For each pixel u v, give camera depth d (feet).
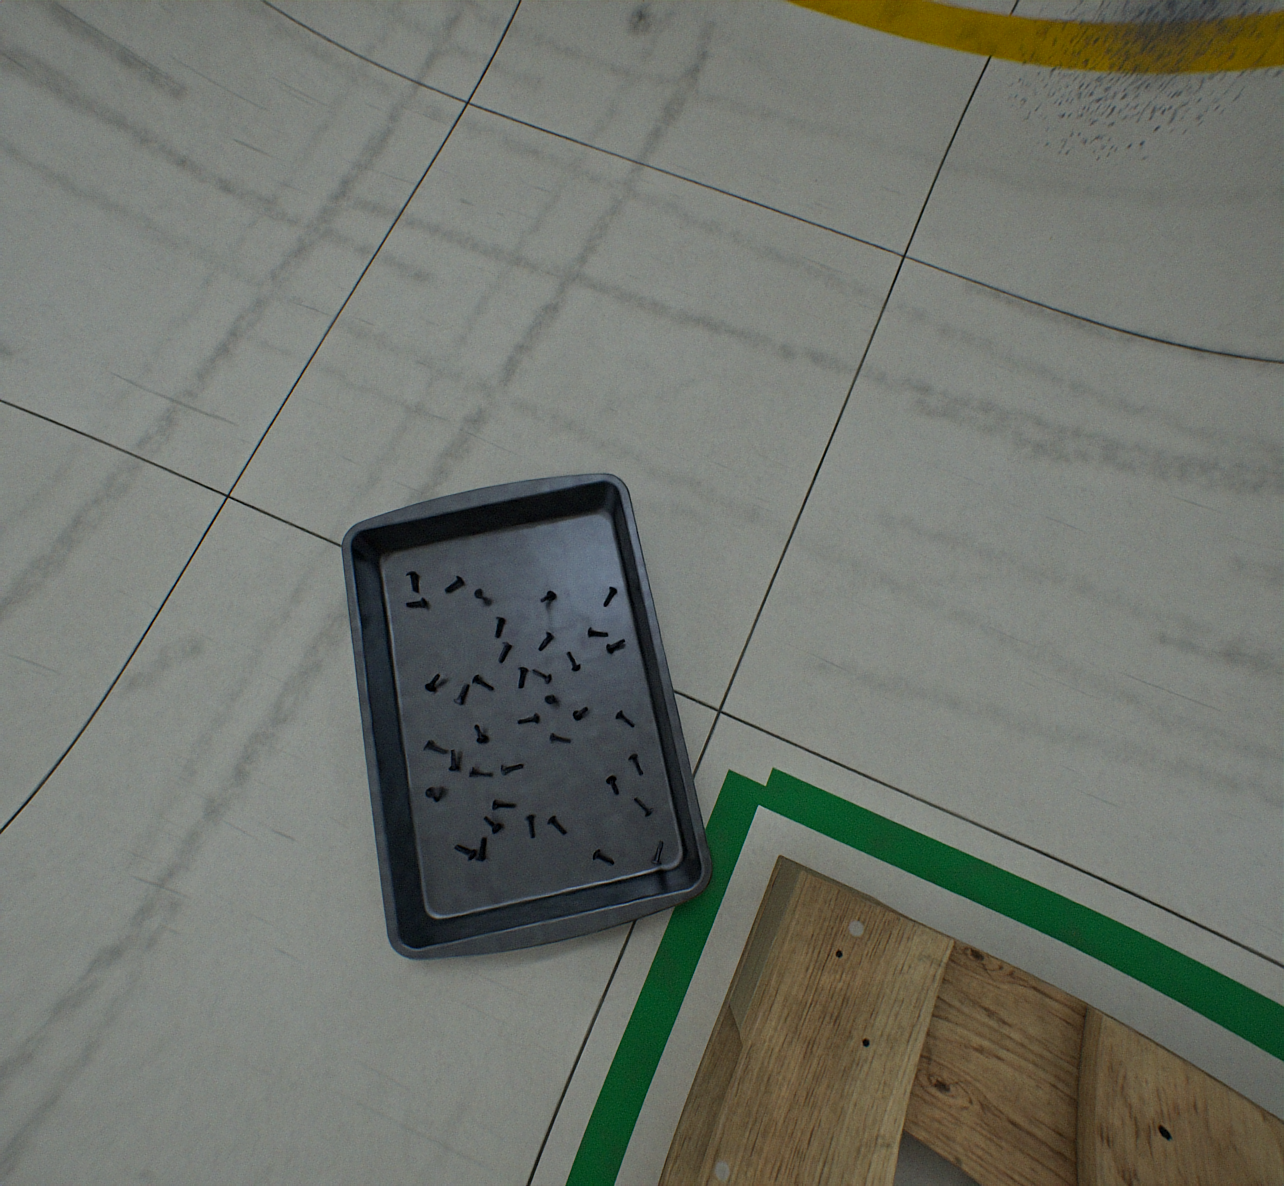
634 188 2.862
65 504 2.576
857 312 2.709
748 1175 1.655
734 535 2.505
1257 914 2.201
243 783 2.332
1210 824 2.255
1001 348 2.663
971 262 2.755
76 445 2.630
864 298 2.723
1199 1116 1.692
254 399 2.665
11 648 2.453
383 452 2.603
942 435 2.582
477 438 2.610
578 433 2.609
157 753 2.359
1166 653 2.381
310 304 2.759
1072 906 2.199
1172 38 2.925
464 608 2.456
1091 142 2.858
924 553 2.478
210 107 2.971
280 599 2.478
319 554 2.515
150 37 3.024
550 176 2.883
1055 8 2.991
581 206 2.845
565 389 2.652
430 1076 2.120
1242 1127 1.692
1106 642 2.393
